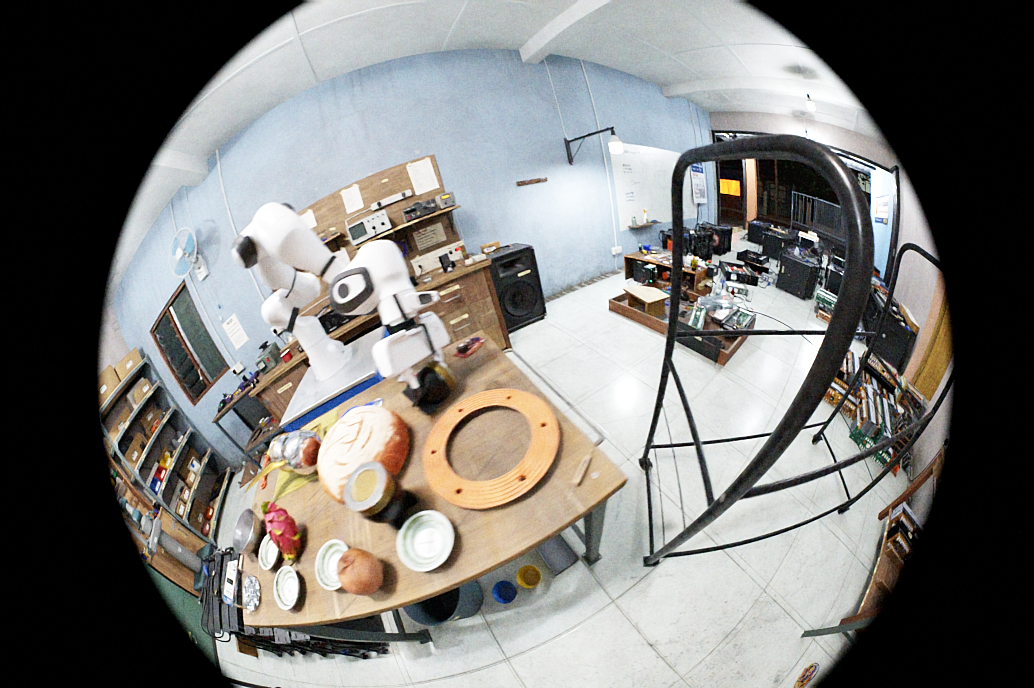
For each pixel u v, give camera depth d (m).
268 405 1.261
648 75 1.597
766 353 1.426
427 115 1.359
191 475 0.838
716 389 1.347
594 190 2.520
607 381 1.660
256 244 0.312
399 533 0.298
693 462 1.050
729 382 1.352
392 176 1.546
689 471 1.022
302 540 0.301
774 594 0.391
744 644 0.293
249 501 1.268
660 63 1.199
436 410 0.538
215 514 0.957
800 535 0.508
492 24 0.679
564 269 2.899
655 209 3.086
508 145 1.848
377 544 0.304
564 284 3.006
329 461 0.351
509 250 2.109
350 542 0.306
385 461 0.383
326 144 1.073
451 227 2.047
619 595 0.692
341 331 1.381
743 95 1.211
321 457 0.367
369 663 0.460
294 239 0.329
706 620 0.471
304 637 0.274
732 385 1.326
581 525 0.981
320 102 0.770
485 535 0.305
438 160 1.665
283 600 0.176
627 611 0.628
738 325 1.581
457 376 0.623
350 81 0.781
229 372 1.370
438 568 0.270
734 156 0.163
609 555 0.841
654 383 1.538
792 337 1.450
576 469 0.361
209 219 0.659
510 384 0.553
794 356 1.295
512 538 0.296
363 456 0.363
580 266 2.987
